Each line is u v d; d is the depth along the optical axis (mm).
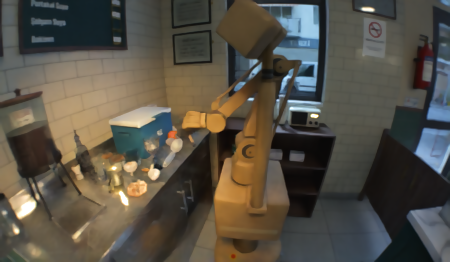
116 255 425
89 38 779
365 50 1082
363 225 1190
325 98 1328
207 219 1509
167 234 761
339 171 1503
